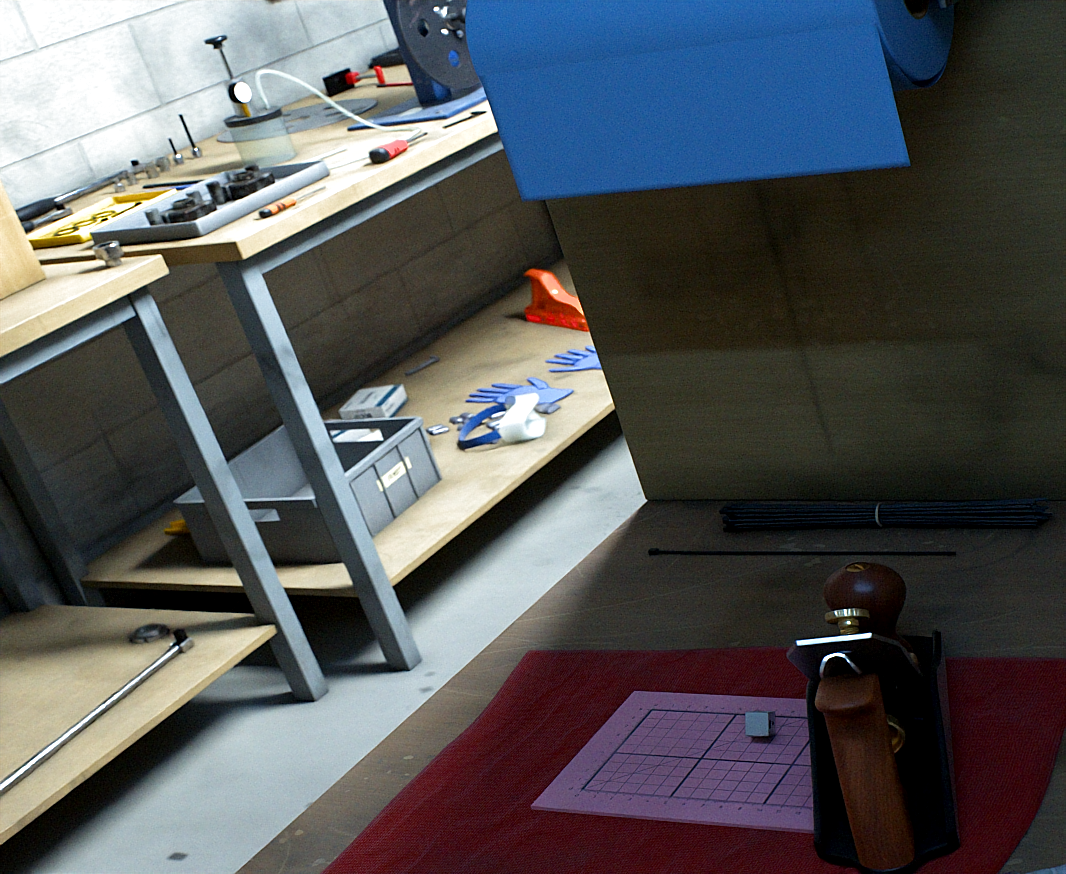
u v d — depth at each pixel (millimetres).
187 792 2797
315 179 2921
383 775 1084
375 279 4090
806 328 1241
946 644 1081
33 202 3208
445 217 4305
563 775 1033
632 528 1347
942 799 916
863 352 1232
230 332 3707
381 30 4110
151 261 2646
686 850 939
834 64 970
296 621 2951
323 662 3126
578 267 1298
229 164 3277
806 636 1130
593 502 3528
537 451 3397
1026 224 1127
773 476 1324
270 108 3171
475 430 3585
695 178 1047
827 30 961
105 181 3342
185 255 2695
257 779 2787
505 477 3308
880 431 1261
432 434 3608
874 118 977
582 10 1024
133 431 3488
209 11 3657
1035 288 1149
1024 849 875
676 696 1089
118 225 2859
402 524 3205
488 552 3414
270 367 2773
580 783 1020
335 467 2865
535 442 3445
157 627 3001
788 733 1021
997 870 863
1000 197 1125
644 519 1357
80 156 3378
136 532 3468
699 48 1000
